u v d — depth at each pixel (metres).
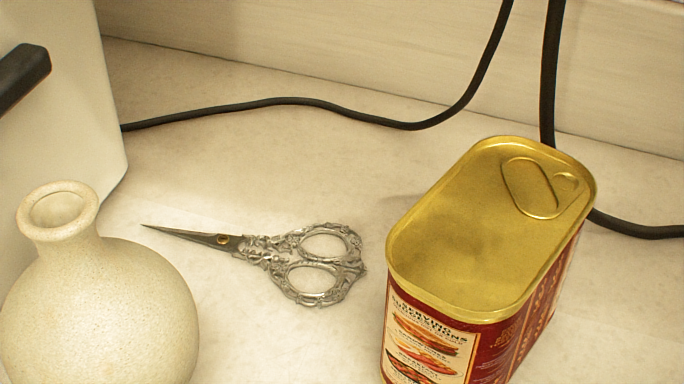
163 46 0.531
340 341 0.349
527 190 0.307
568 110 0.453
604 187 0.430
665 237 0.394
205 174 0.432
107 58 0.521
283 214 0.409
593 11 0.405
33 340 0.263
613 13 0.402
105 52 0.527
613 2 0.398
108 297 0.266
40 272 0.264
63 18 0.322
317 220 0.406
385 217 0.409
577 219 0.296
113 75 0.506
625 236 0.401
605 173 0.439
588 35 0.416
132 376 0.268
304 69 0.502
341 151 0.449
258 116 0.473
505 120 0.475
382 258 0.387
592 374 0.336
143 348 0.270
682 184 0.433
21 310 0.269
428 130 0.465
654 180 0.435
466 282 0.271
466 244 0.284
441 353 0.282
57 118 0.337
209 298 0.366
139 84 0.498
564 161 0.321
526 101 0.459
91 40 0.347
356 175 0.433
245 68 0.513
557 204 0.301
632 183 0.433
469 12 0.433
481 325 0.265
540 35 0.427
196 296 0.366
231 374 0.334
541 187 0.309
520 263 0.278
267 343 0.347
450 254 0.280
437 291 0.267
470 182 0.310
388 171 0.437
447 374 0.289
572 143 0.459
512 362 0.310
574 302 0.367
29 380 0.265
